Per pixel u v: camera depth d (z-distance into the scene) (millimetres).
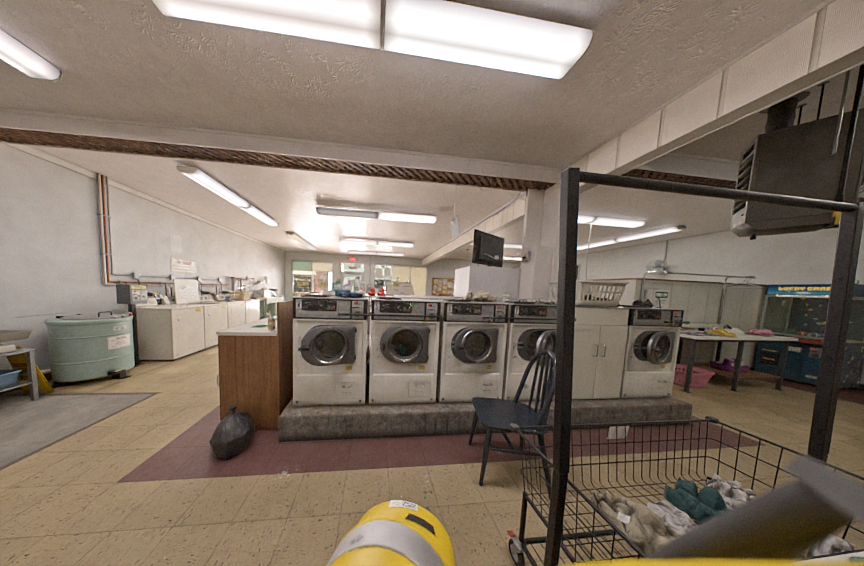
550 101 1691
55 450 1603
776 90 1218
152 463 1529
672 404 2244
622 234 5451
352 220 4879
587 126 1926
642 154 1810
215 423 1997
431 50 1257
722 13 1128
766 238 4304
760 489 1517
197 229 4881
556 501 744
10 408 2083
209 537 1100
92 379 2757
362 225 5240
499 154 2365
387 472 1541
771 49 1219
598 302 2212
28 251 2489
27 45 1392
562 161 2445
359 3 1067
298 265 9797
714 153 2332
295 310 1845
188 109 1889
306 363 1908
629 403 2226
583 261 8106
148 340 3419
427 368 2042
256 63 1475
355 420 1857
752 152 1763
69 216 2819
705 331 3491
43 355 2631
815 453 885
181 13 1116
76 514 1175
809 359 3520
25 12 1216
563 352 695
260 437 1839
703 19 1156
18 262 2420
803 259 3921
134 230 3599
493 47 1229
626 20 1175
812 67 1102
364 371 1961
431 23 1131
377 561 95
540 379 1594
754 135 2056
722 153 2327
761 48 1251
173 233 4302
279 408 1936
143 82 1640
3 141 2195
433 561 107
